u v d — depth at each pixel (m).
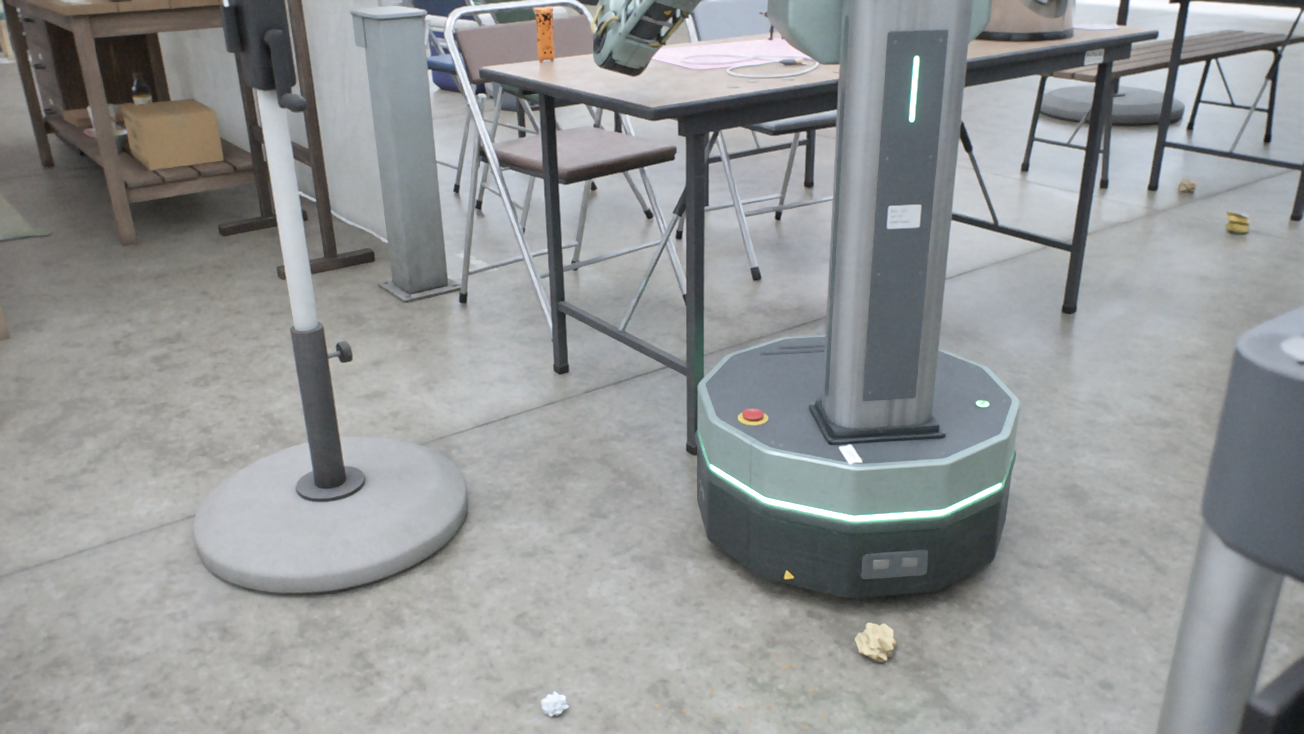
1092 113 2.632
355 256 3.295
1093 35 2.511
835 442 1.636
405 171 2.900
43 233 3.662
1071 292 2.805
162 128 3.602
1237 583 0.315
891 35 1.411
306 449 2.056
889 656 1.588
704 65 2.183
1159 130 3.841
